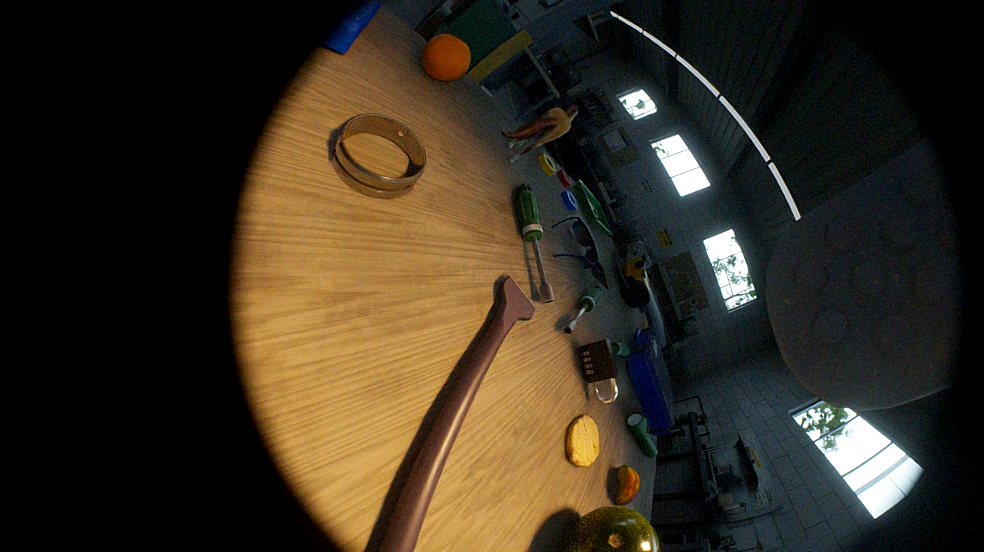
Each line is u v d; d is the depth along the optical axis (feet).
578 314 0.944
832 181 3.502
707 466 3.743
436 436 0.212
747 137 6.031
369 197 0.233
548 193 1.327
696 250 11.314
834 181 3.418
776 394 6.145
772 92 3.336
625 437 0.971
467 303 0.448
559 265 1.080
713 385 9.542
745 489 3.094
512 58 2.260
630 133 12.070
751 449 4.379
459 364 0.361
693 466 5.014
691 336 11.058
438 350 0.326
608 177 11.764
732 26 2.733
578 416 0.685
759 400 6.479
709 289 11.168
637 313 3.132
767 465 3.456
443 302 0.380
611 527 0.275
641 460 1.024
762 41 2.404
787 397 5.557
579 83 13.047
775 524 1.618
